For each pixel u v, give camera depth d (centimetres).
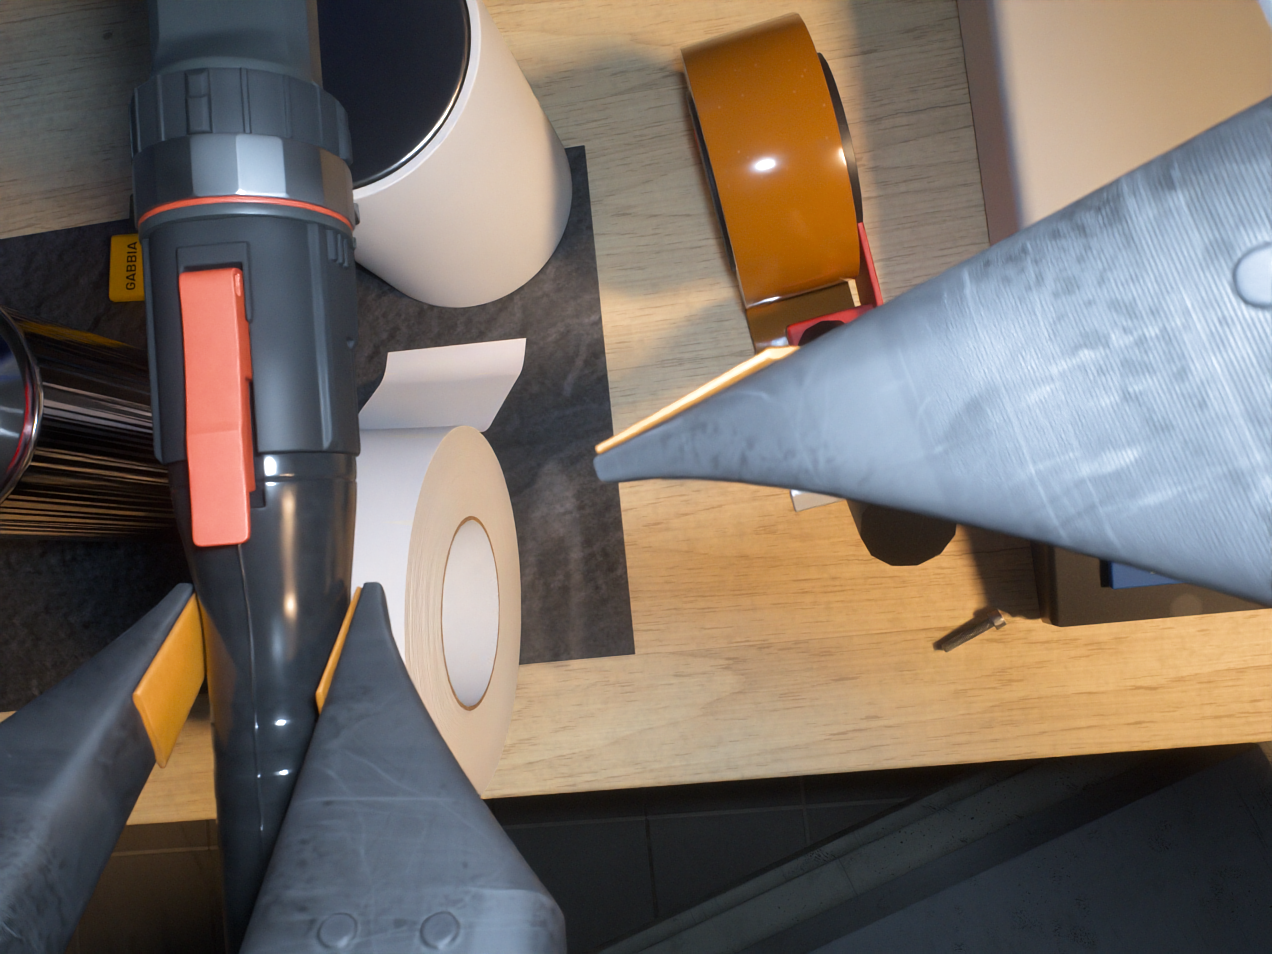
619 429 51.2
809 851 115.5
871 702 48.3
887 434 9.7
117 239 55.2
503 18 53.9
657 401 51.0
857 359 9.9
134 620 53.9
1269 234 7.5
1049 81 42.3
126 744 16.0
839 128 39.8
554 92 53.1
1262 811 98.2
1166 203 8.0
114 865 148.6
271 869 13.5
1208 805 98.9
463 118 37.2
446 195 39.9
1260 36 41.3
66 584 54.6
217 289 16.6
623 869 138.1
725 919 114.4
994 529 9.4
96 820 15.1
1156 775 103.9
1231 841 98.4
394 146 37.1
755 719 49.0
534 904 13.0
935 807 113.4
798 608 49.2
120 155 56.5
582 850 139.1
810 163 38.5
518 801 140.9
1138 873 99.3
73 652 54.3
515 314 52.2
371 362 53.2
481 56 37.2
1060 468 8.7
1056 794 110.4
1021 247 8.8
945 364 9.2
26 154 57.4
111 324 55.5
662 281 51.5
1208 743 46.1
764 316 47.9
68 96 57.3
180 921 146.5
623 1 53.0
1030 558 47.8
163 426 17.3
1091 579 44.0
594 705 50.2
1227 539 7.9
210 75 17.0
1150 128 41.6
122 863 148.5
